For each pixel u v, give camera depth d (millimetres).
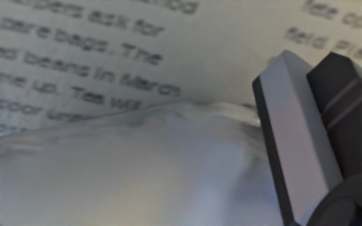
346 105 94
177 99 138
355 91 94
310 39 129
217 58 131
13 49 126
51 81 132
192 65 132
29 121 139
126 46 127
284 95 100
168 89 136
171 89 136
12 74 130
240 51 130
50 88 133
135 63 130
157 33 126
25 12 121
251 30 127
